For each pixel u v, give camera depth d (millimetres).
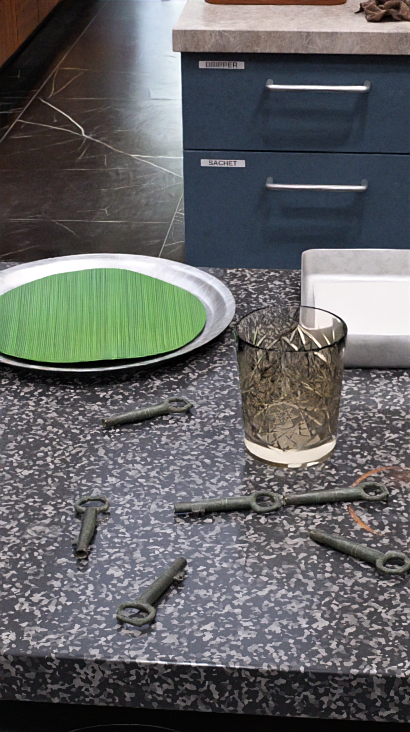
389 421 1259
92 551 1091
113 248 4057
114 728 1474
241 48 2488
